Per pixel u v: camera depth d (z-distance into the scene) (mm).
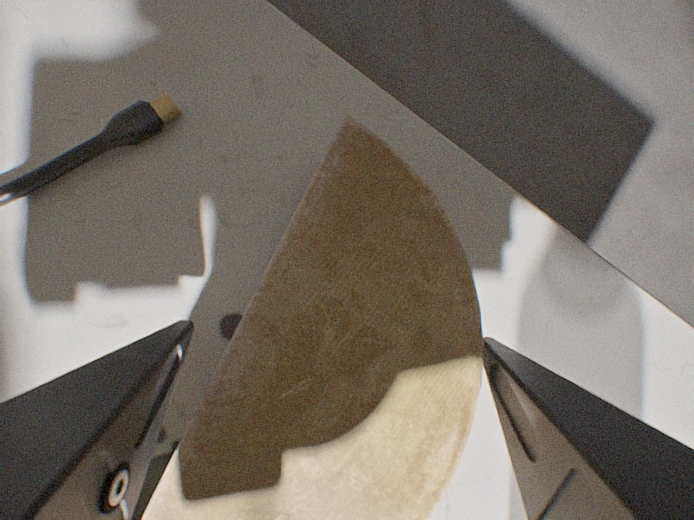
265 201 121
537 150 1058
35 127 112
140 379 74
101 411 64
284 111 125
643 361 137
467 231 131
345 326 91
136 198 115
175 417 110
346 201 94
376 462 90
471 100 1040
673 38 1177
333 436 89
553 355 132
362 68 997
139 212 115
